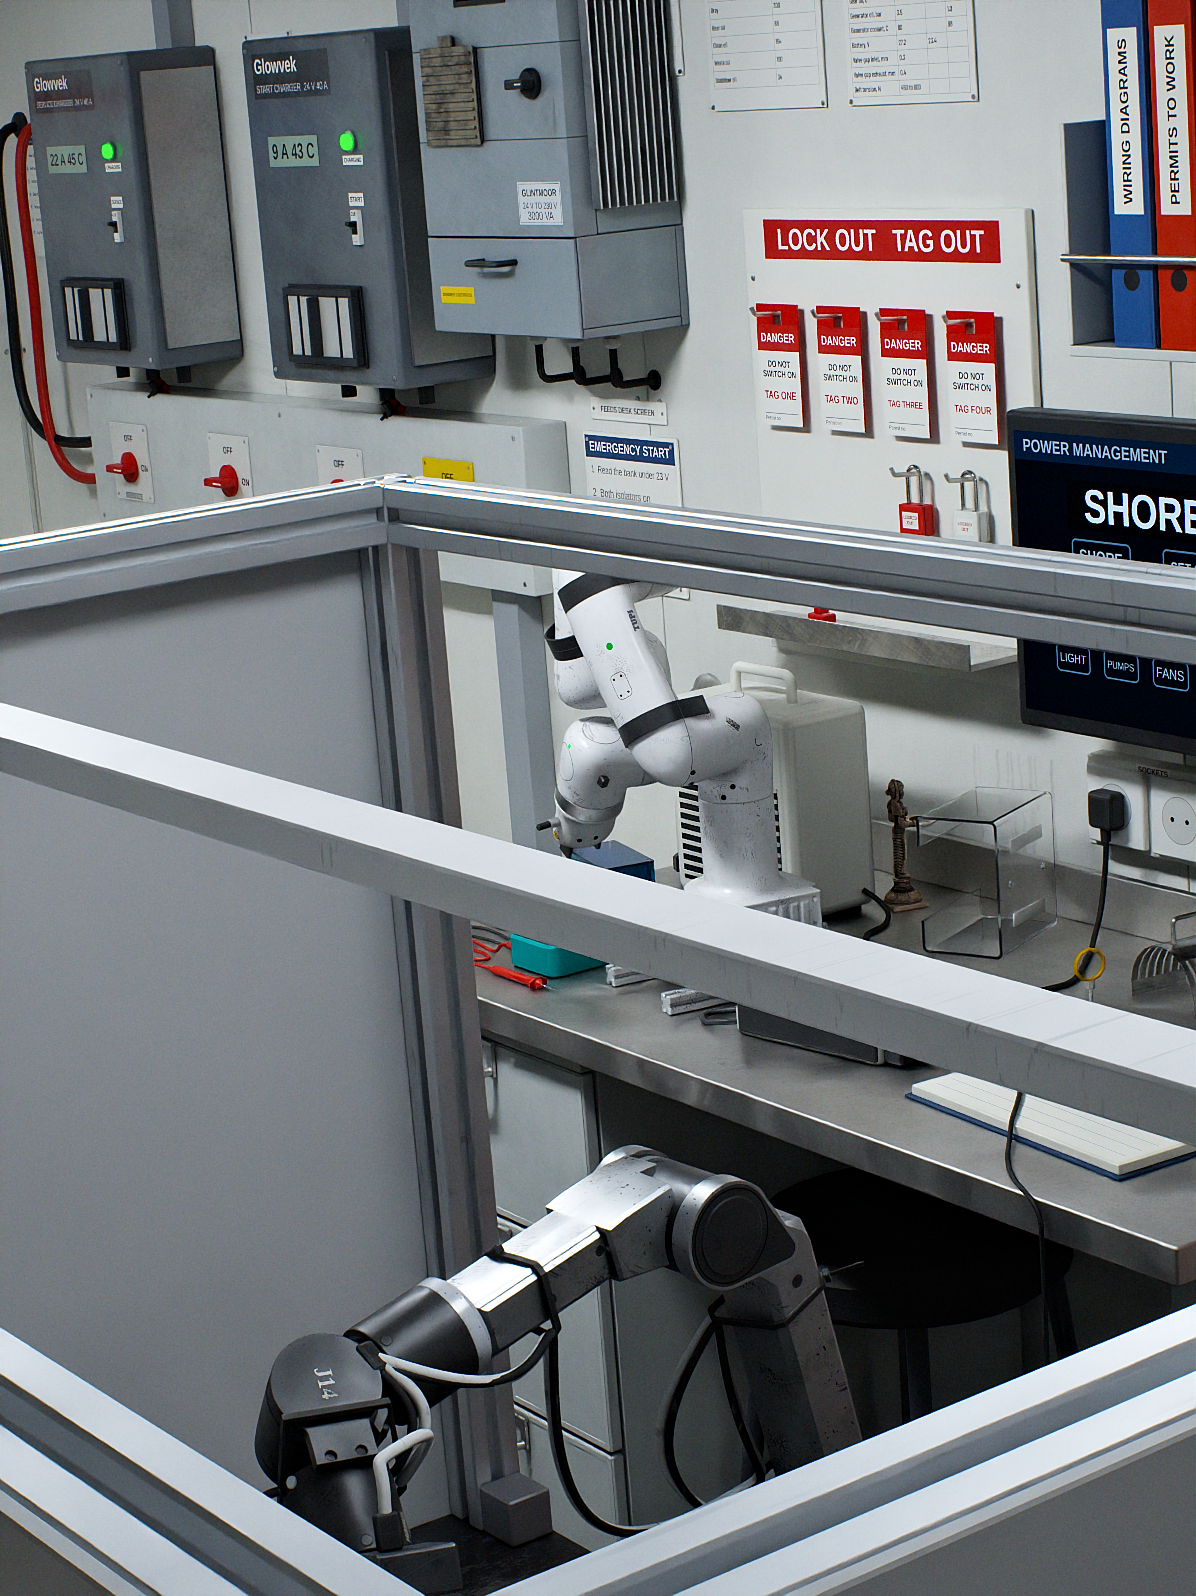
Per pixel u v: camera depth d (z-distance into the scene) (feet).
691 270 12.803
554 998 11.110
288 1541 2.050
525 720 14.226
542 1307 5.544
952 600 5.576
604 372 13.437
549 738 14.309
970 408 11.464
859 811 11.738
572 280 12.548
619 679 10.663
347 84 13.695
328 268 14.127
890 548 5.676
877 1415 11.929
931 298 11.590
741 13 12.198
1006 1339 12.268
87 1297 7.021
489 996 11.193
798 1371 5.960
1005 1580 2.019
